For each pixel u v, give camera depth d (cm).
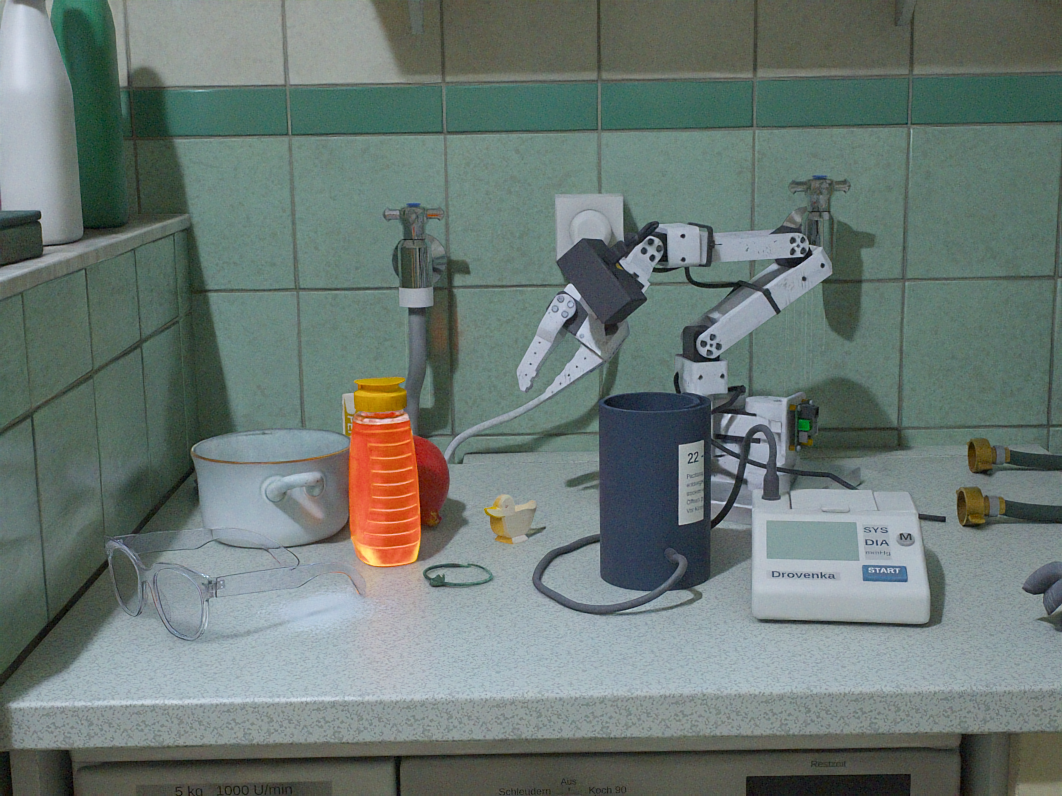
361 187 155.6
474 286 157.8
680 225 136.7
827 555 109.6
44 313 110.2
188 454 155.1
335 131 154.5
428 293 150.9
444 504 141.0
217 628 108.9
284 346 158.8
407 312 158.1
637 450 113.3
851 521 112.7
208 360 159.1
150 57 153.0
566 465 155.0
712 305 158.1
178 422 150.9
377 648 104.4
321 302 157.9
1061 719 96.4
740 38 152.8
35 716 96.1
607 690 96.3
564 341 158.8
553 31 152.6
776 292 137.5
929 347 159.0
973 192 155.9
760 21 152.5
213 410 160.1
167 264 147.6
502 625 108.4
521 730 96.4
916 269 157.4
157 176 155.3
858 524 112.3
